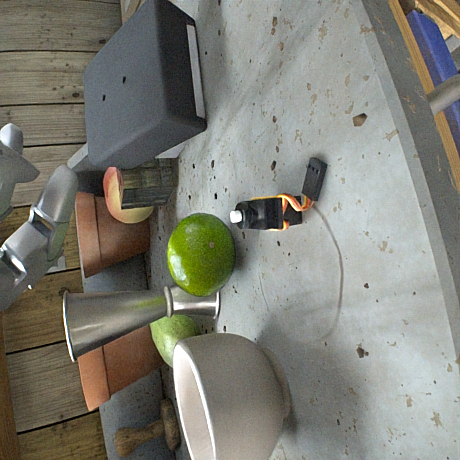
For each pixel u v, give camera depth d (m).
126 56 0.214
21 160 0.170
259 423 0.131
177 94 0.200
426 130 0.093
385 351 0.100
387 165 0.093
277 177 0.150
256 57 0.155
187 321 0.271
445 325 0.080
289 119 0.136
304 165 0.130
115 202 0.392
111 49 0.226
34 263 0.183
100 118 0.240
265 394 0.138
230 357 0.142
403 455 0.095
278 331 0.164
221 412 0.123
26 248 0.180
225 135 0.199
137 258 0.601
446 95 0.133
